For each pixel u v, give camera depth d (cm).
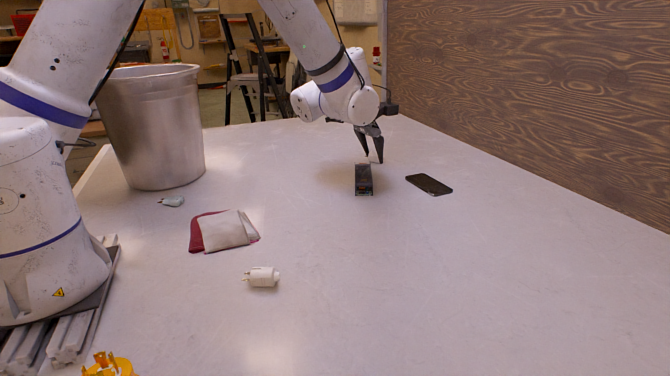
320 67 85.0
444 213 94.2
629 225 85.8
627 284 67.9
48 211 58.1
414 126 166.2
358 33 337.5
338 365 54.7
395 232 87.0
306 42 80.8
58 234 59.9
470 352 55.8
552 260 75.2
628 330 58.4
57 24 65.9
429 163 125.4
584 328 59.1
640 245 78.6
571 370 52.4
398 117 181.4
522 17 108.4
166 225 94.1
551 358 54.3
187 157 113.4
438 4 144.0
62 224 60.4
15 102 64.7
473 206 96.9
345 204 100.7
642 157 84.2
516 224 88.1
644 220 86.1
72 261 62.0
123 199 109.0
